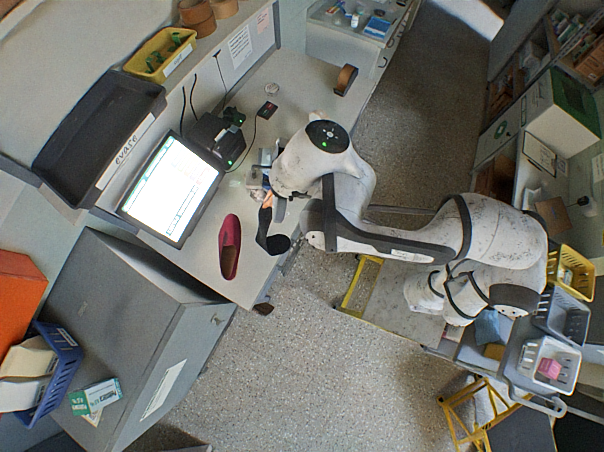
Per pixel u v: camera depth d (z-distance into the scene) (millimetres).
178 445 1407
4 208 426
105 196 737
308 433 1462
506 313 380
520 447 864
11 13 194
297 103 1142
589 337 860
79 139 515
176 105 855
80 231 700
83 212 469
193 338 837
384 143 2116
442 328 968
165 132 876
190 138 931
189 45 564
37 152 463
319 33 1445
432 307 930
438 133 2164
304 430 1470
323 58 1628
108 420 540
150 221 822
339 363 1616
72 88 475
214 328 1071
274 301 1746
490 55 2456
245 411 1510
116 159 466
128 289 661
